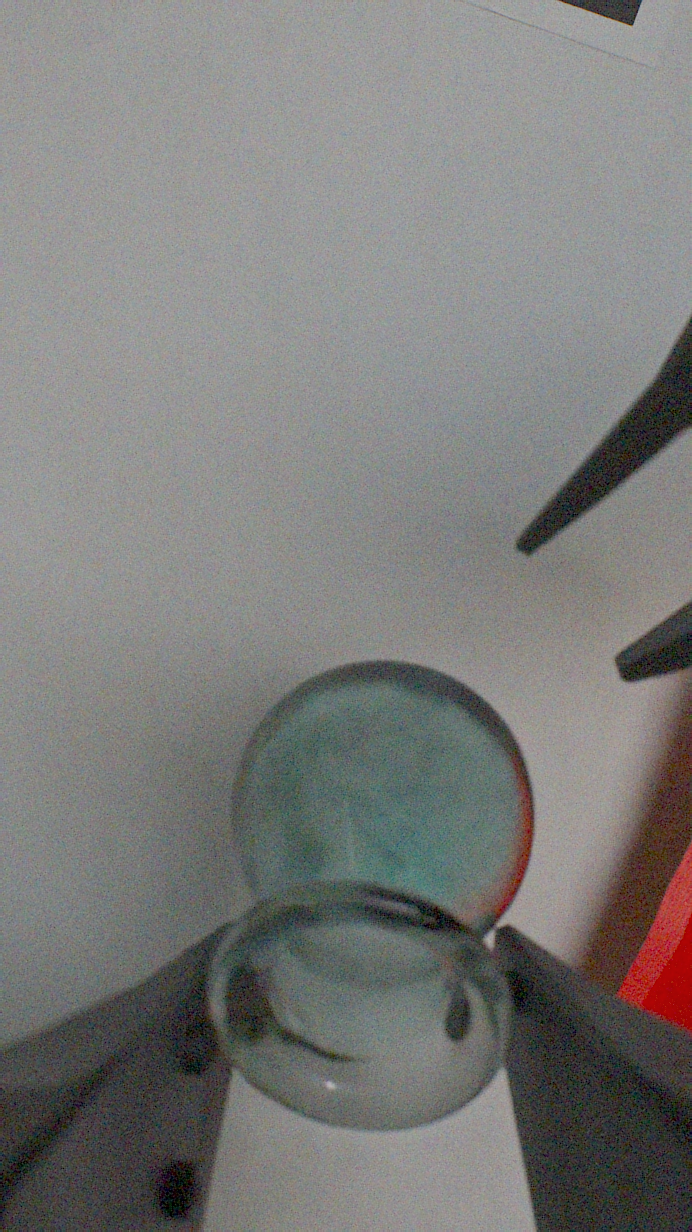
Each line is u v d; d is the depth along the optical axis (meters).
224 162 0.271
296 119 0.272
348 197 0.270
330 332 0.267
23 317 0.268
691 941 0.221
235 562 0.262
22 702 0.260
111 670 0.261
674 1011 0.217
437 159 0.270
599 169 0.270
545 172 0.270
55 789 0.258
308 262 0.269
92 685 0.260
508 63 0.272
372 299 0.268
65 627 0.262
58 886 0.256
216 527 0.263
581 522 0.262
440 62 0.273
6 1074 0.073
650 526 0.262
